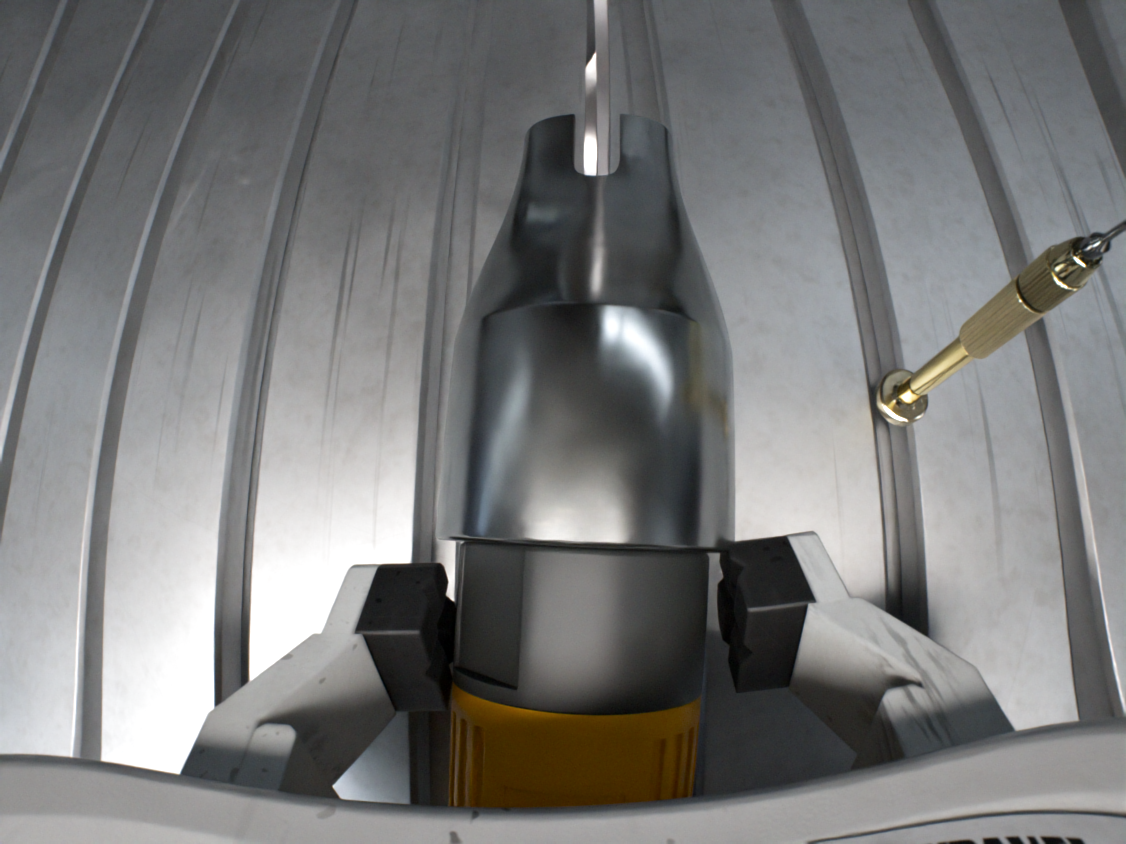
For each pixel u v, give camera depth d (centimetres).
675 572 8.3
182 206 16.6
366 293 14.9
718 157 15.0
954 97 15.8
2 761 5.0
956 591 11.7
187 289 15.7
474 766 8.1
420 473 13.7
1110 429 12.0
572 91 16.0
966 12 15.8
